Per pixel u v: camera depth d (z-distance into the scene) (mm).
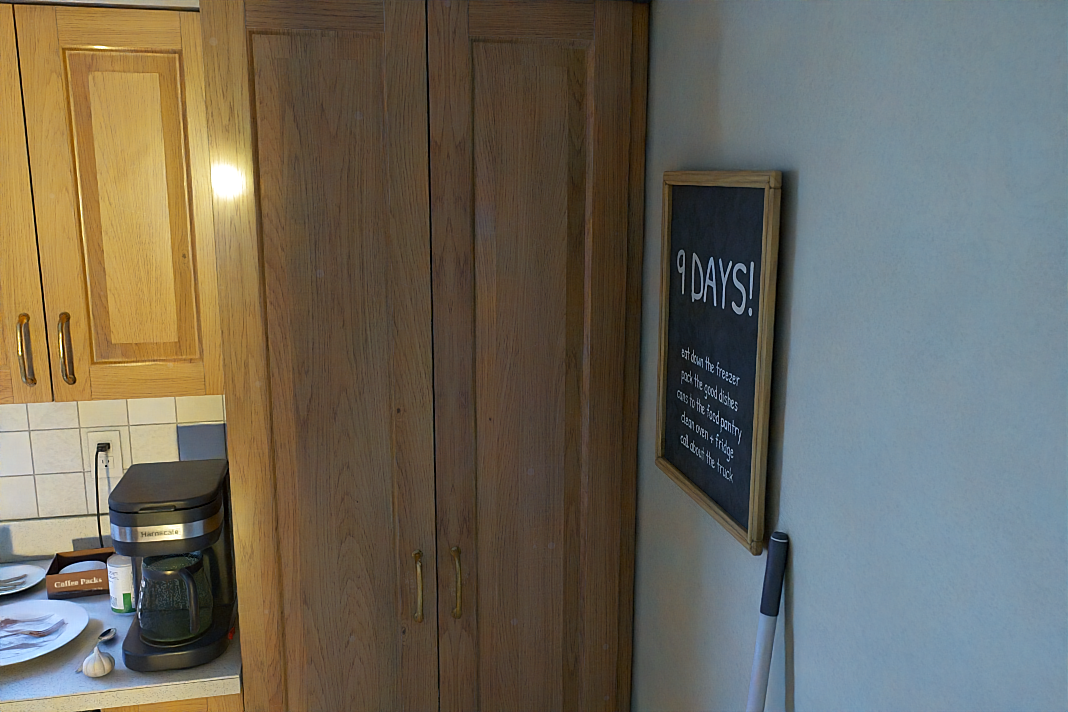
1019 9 753
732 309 1286
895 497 950
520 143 1600
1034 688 765
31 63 1676
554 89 1595
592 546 1779
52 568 1989
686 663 1570
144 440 2150
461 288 1625
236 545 1626
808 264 1109
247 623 1658
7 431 2083
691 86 1453
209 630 1727
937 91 860
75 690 1605
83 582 1950
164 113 1742
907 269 915
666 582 1655
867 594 1008
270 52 1486
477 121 1583
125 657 1660
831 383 1067
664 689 1688
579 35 1586
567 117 1609
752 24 1233
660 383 1564
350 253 1573
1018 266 765
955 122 836
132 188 1754
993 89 786
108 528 2159
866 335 992
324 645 1699
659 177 1613
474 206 1610
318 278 1569
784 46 1148
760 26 1211
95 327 1793
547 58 1585
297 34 1492
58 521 2132
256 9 1467
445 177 1582
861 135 987
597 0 1581
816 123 1078
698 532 1493
